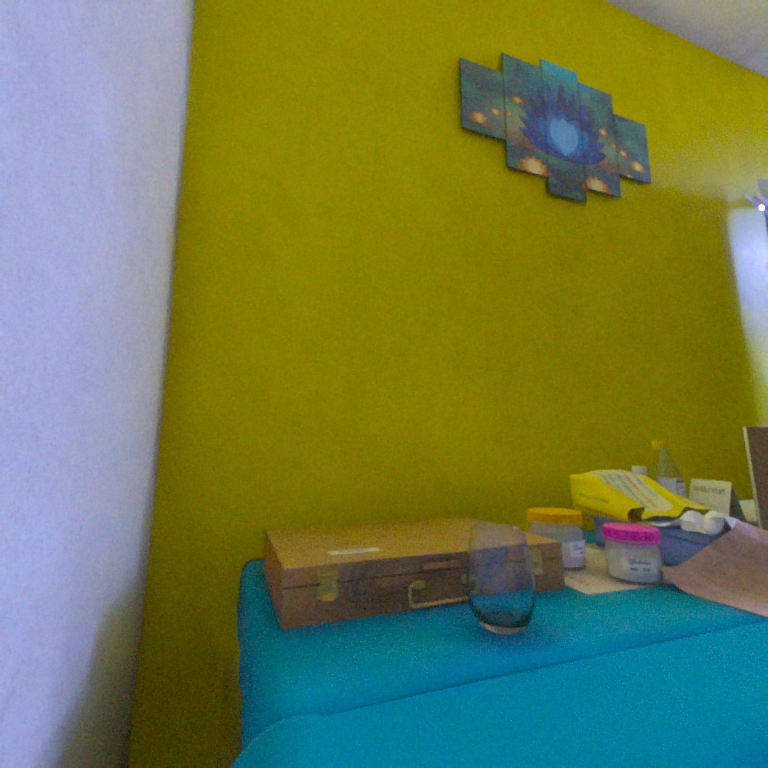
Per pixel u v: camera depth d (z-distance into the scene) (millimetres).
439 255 1106
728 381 1441
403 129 1129
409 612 545
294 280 954
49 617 336
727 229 1579
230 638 798
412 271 1069
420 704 351
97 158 382
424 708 345
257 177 963
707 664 421
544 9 1408
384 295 1030
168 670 757
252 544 836
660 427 1293
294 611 501
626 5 1548
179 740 747
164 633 763
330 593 514
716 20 1609
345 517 910
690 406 1355
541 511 789
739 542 681
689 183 1541
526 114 1280
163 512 791
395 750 298
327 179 1025
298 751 293
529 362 1155
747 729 319
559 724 326
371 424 964
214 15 989
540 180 1280
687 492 1288
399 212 1083
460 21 1265
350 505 918
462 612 545
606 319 1286
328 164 1033
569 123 1341
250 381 885
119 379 495
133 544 633
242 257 921
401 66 1160
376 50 1139
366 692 366
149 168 593
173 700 752
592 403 1212
